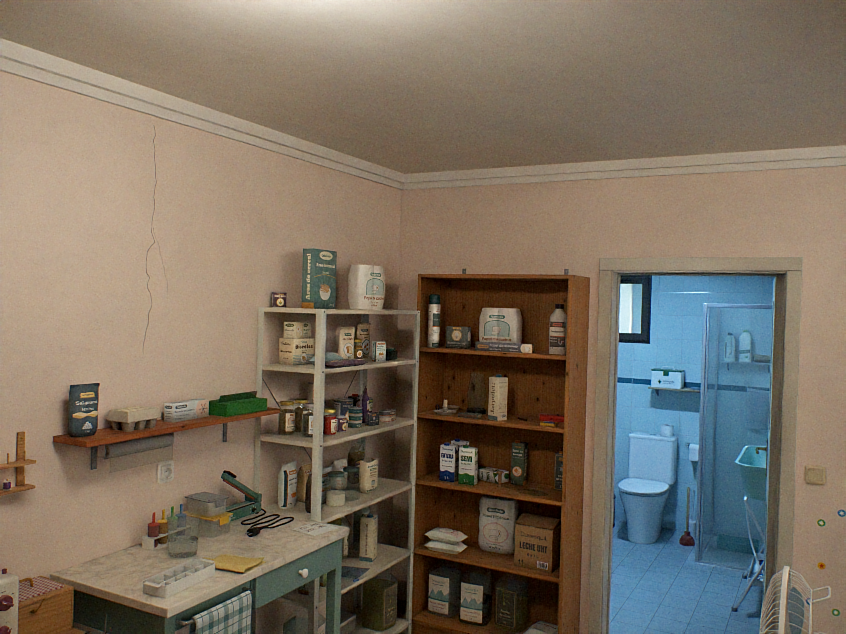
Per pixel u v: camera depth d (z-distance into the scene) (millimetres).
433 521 4323
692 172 3724
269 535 3002
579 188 4012
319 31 2149
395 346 4521
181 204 2995
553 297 4067
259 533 3024
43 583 2378
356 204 4102
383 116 3105
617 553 5699
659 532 6113
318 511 3265
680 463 6345
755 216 3605
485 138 3459
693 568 5414
